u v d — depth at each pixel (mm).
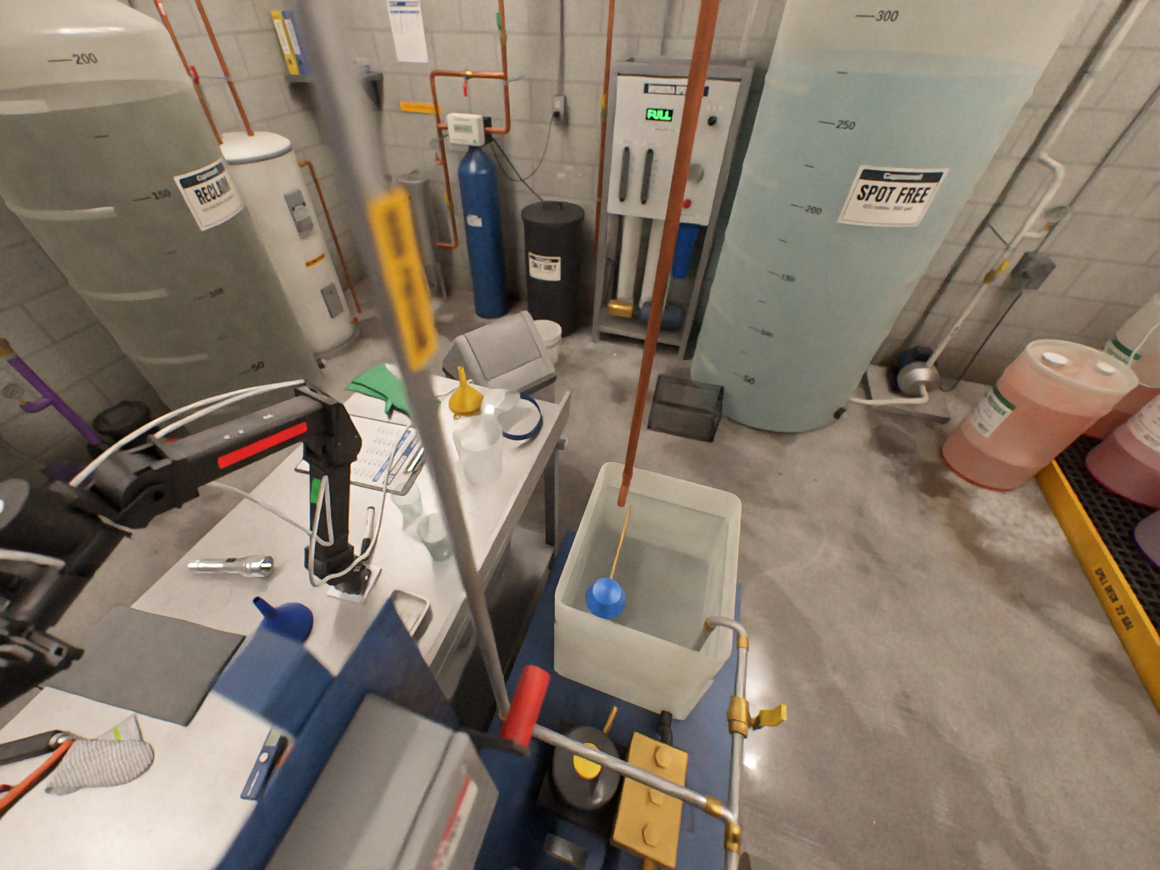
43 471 1951
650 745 921
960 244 2422
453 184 3170
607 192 2497
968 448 2224
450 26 2561
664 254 704
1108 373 1868
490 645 466
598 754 643
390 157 3198
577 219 2689
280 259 2573
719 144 2175
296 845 287
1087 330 2480
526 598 1638
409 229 186
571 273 2914
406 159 3167
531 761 1028
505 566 1729
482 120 2564
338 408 685
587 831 942
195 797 692
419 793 306
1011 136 2095
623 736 1062
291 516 1061
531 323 1832
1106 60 1790
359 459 1184
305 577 951
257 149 2269
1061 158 2086
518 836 937
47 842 655
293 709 279
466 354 1698
